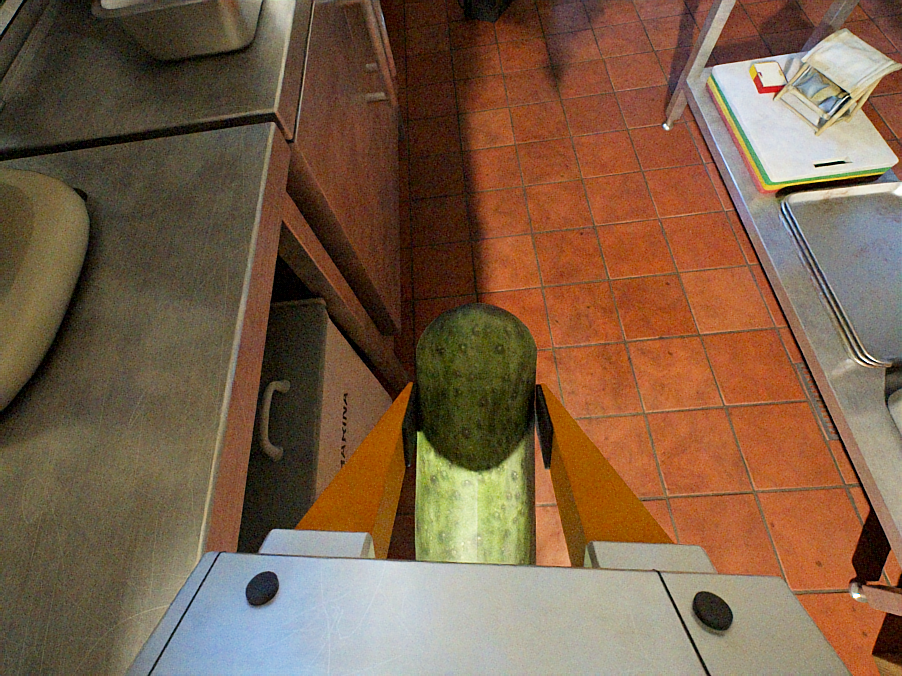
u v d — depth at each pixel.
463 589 0.079
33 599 0.249
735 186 1.115
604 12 1.798
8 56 0.467
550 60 1.711
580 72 1.657
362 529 0.112
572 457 0.135
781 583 0.078
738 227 1.283
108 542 0.258
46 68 0.497
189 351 0.309
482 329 0.165
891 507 0.775
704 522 0.969
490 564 0.084
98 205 0.387
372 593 0.079
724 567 0.929
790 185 1.064
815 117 1.102
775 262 1.007
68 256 0.332
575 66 1.675
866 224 0.987
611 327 1.196
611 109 1.554
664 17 1.741
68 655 0.234
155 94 0.449
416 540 0.173
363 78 0.841
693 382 1.104
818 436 1.016
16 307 0.303
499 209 1.421
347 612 0.076
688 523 0.972
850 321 0.868
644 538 0.106
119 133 0.431
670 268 1.251
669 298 1.212
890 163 1.018
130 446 0.283
